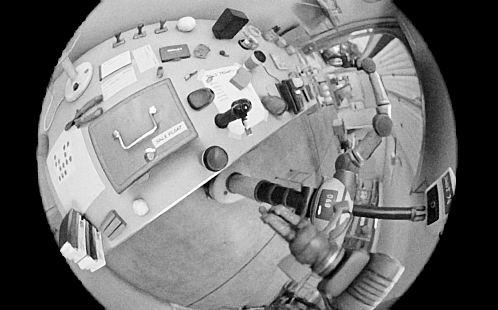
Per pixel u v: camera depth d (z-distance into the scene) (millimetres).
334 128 3974
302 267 75
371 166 4863
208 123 386
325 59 5355
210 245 1087
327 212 328
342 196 328
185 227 957
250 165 1458
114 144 156
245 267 1353
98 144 127
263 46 581
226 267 1169
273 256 1739
